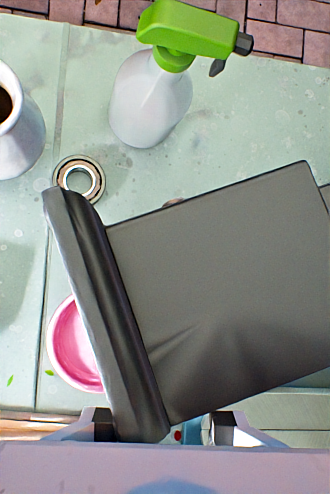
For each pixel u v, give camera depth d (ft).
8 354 1.874
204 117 2.064
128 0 5.034
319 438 1.916
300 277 0.693
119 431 0.589
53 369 1.907
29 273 1.899
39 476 0.454
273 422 1.862
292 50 5.394
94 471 0.465
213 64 1.437
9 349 1.876
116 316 0.619
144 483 0.449
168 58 1.359
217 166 2.069
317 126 2.170
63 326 1.888
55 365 1.813
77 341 1.902
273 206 0.707
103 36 1.987
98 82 1.977
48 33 1.942
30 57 1.925
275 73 2.137
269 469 0.478
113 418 0.592
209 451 0.507
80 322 1.906
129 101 1.639
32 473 0.458
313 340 0.681
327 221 0.706
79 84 1.961
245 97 2.105
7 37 1.910
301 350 0.679
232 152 2.085
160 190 2.016
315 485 0.455
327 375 2.101
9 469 0.463
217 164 2.070
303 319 0.685
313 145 2.163
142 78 1.555
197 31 1.230
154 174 2.013
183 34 1.234
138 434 0.588
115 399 0.594
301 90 2.160
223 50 1.263
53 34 1.946
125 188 1.986
